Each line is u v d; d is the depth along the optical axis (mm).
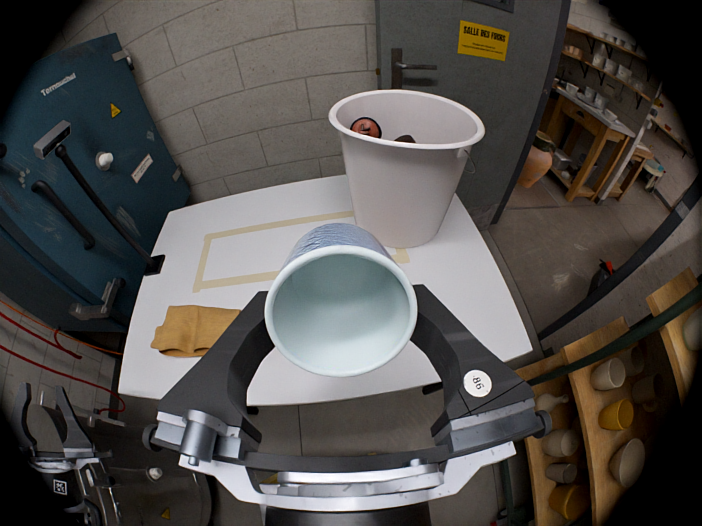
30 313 549
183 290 514
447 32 552
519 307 1211
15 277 326
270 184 1218
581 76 1273
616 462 223
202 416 67
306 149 1081
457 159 341
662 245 345
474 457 66
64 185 359
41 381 517
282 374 398
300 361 127
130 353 423
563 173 1709
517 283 1300
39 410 290
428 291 132
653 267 390
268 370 403
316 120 966
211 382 90
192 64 654
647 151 1039
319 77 807
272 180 1200
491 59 629
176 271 549
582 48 1067
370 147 341
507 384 81
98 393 876
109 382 992
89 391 814
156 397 368
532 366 742
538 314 1166
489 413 73
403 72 675
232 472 65
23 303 447
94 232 481
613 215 1565
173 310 459
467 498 695
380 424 969
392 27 539
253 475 70
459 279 475
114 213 565
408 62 645
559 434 498
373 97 456
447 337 106
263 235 588
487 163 1069
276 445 935
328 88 851
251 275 523
